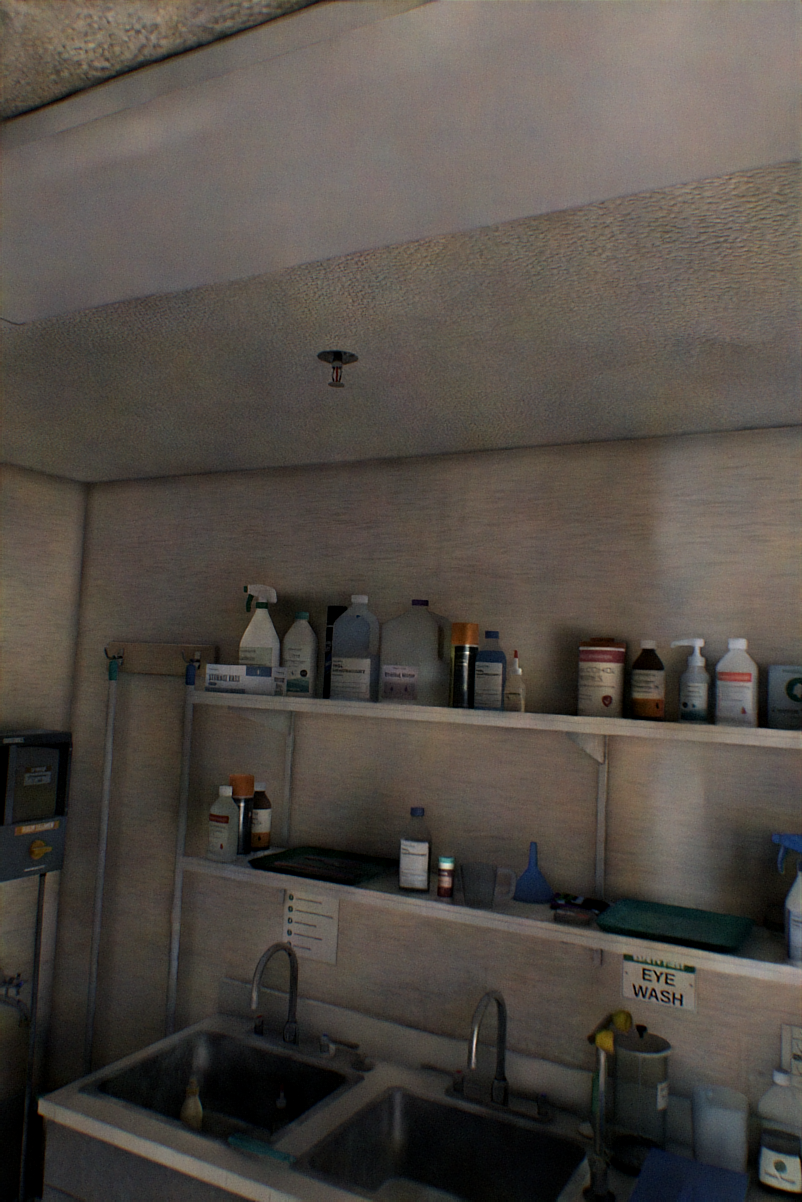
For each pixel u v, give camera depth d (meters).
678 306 1.321
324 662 2.417
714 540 1.965
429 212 0.929
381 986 2.255
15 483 2.669
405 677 2.092
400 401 1.853
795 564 1.883
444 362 1.606
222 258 1.057
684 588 1.987
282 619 2.495
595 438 2.073
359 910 2.303
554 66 0.697
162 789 2.648
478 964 2.139
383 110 0.762
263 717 2.335
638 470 2.058
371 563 2.374
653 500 2.036
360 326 1.453
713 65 0.688
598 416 1.897
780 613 1.889
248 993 2.419
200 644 2.626
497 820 2.147
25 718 2.703
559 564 2.128
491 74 0.710
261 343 1.551
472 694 2.064
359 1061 2.182
